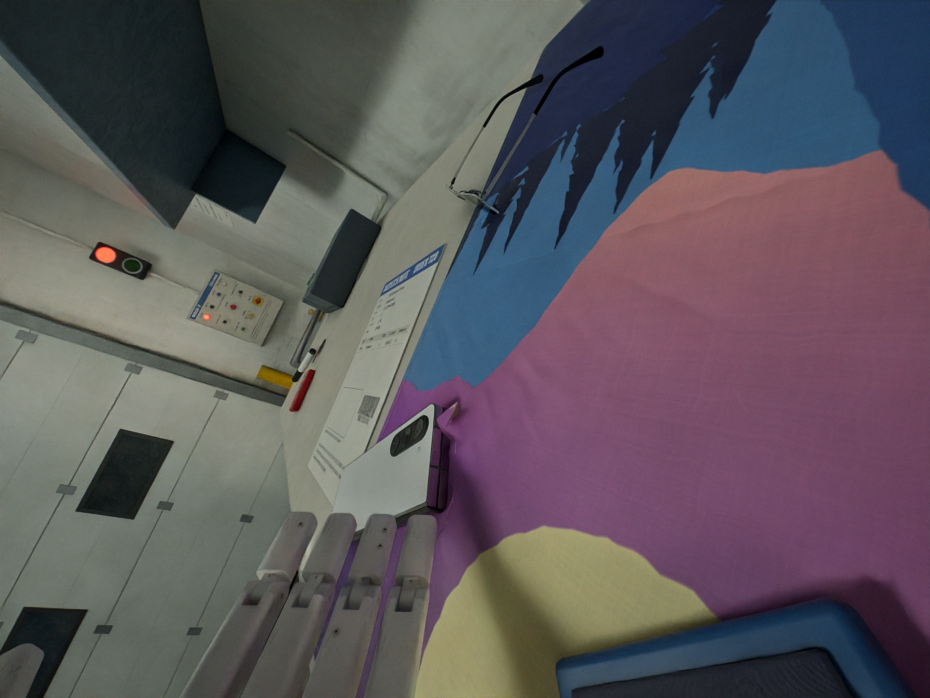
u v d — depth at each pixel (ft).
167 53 1.879
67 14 1.252
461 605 0.510
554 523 0.437
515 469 0.534
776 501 0.280
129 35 1.572
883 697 0.184
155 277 8.517
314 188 3.630
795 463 0.280
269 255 7.508
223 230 6.896
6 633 7.306
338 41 1.850
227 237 7.361
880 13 0.369
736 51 0.516
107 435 8.019
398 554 0.700
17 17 1.101
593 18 1.030
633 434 0.404
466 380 0.764
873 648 0.197
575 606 0.374
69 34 1.297
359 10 1.646
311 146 2.815
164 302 8.699
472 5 1.449
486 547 0.514
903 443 0.239
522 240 0.820
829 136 0.362
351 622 0.419
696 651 0.253
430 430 0.700
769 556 0.270
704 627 0.258
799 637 0.216
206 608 9.081
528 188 0.910
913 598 0.211
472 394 0.718
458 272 1.068
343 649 0.395
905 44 0.338
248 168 3.227
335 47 1.893
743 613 0.269
